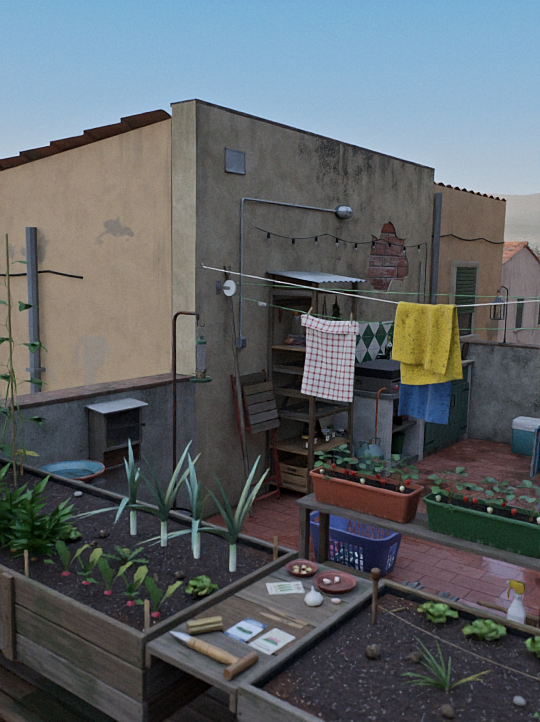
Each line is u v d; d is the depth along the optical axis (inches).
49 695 104.27
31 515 94.65
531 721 64.06
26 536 95.66
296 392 209.76
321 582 89.52
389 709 65.30
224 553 99.65
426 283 299.82
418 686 68.91
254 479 214.53
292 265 219.63
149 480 178.74
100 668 79.51
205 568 94.67
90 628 79.95
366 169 250.23
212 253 189.41
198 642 73.08
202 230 185.48
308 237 225.27
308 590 87.49
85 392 161.66
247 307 203.72
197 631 76.17
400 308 149.59
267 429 204.14
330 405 227.11
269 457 216.95
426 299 301.38
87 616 80.08
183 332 189.74
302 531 147.09
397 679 69.98
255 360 209.14
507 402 286.14
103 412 155.97
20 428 147.15
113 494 120.55
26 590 87.43
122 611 82.60
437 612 80.43
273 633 76.98
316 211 227.42
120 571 87.30
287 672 70.82
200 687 83.20
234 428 204.34
